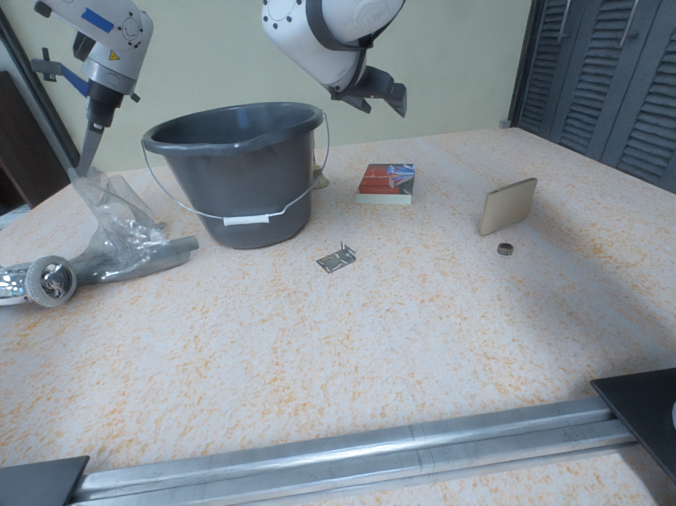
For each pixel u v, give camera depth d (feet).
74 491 0.988
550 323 1.524
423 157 3.520
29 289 1.749
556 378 1.295
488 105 4.042
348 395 1.310
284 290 1.882
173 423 1.275
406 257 2.047
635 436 0.973
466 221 2.346
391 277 1.898
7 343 1.716
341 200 2.808
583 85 3.906
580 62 3.894
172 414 1.306
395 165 3.150
